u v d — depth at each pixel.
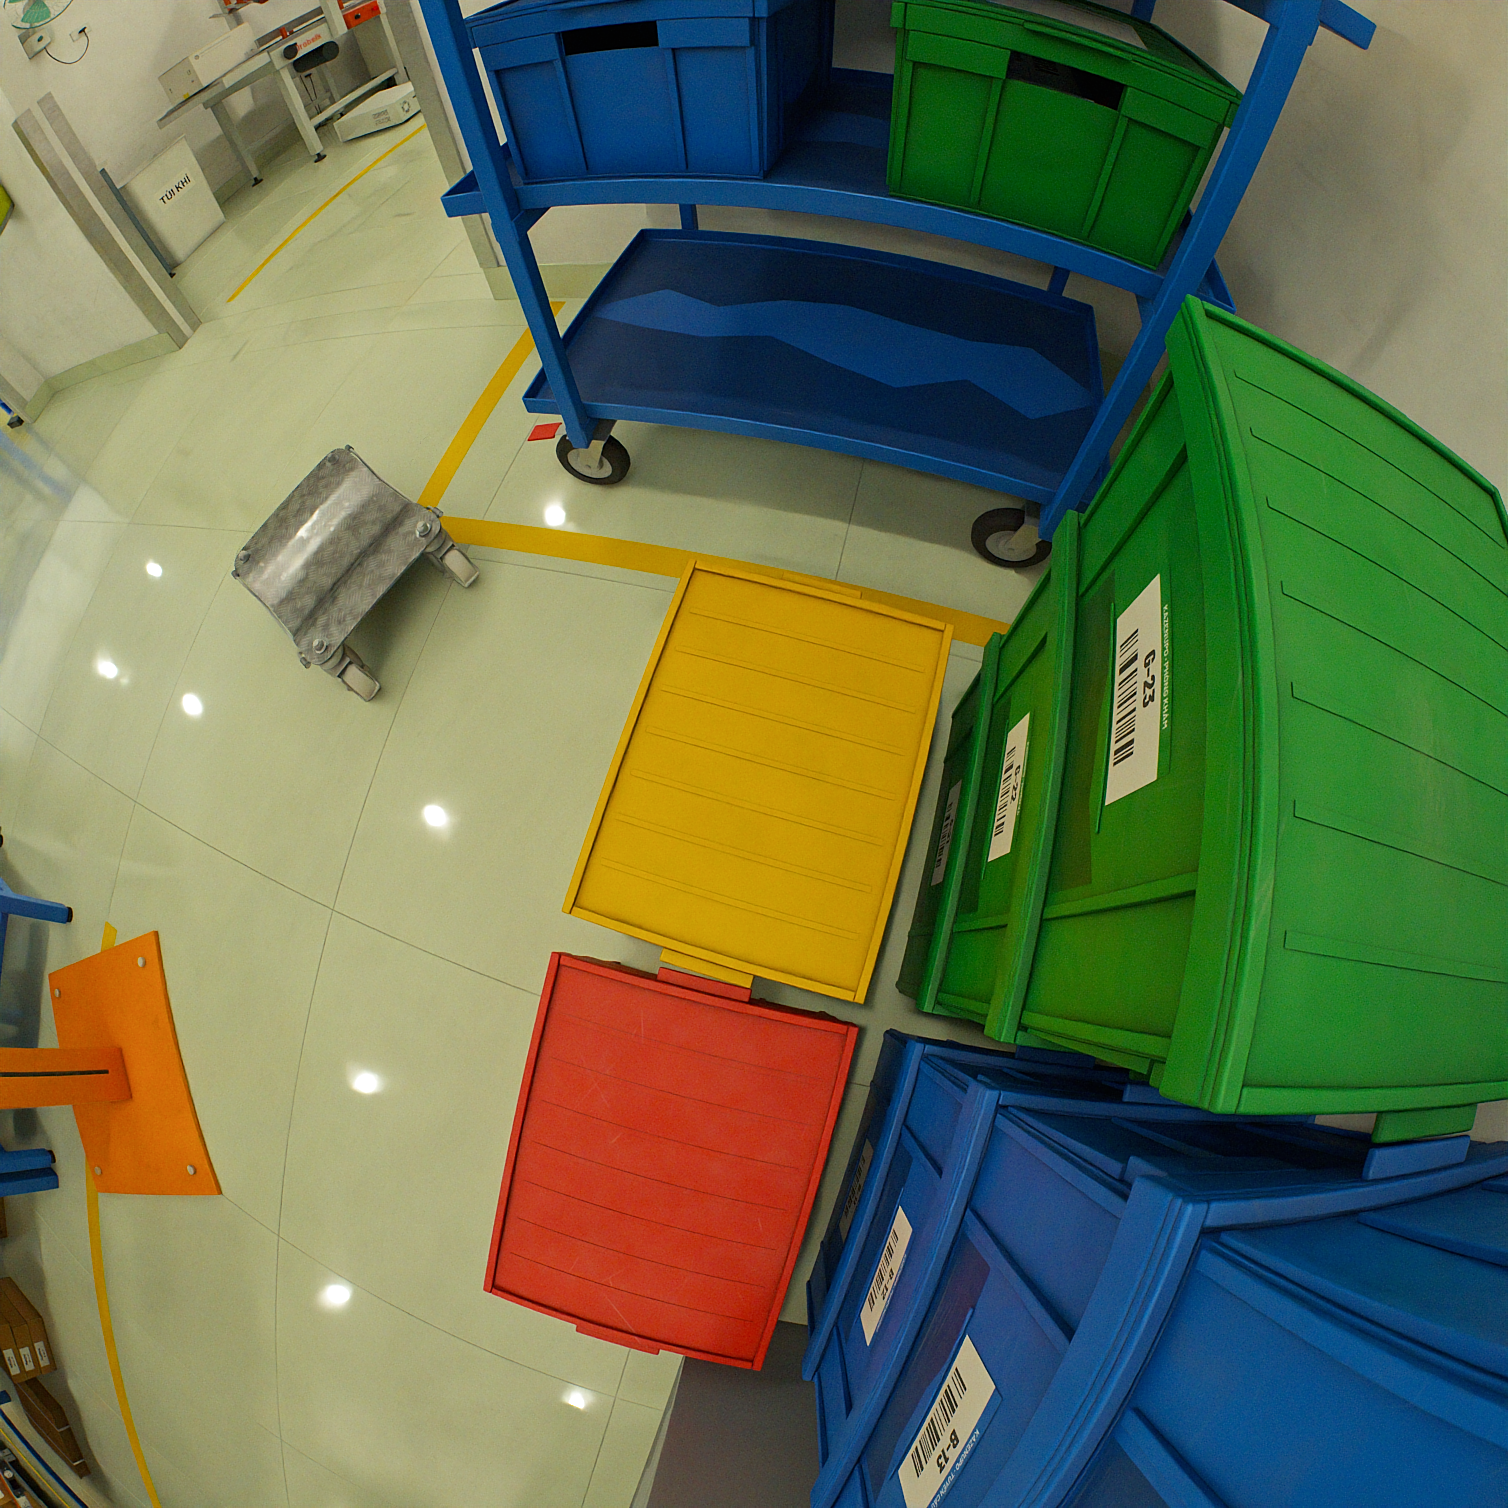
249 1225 0.697
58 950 0.829
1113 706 0.357
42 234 0.693
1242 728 0.200
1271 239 0.516
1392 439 0.240
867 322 0.886
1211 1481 0.066
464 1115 0.771
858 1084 0.777
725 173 0.496
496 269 1.141
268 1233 0.695
